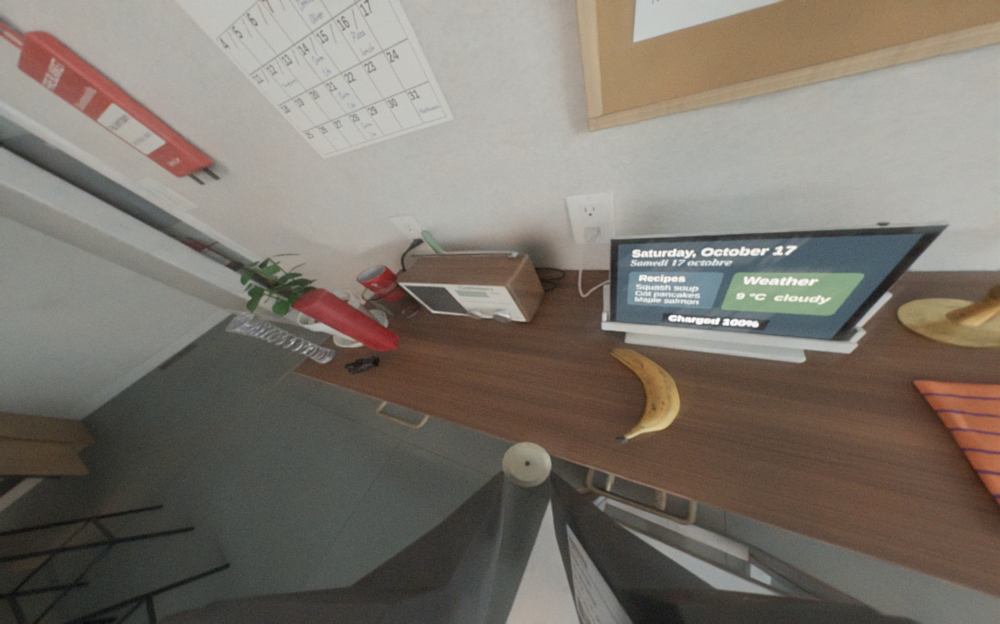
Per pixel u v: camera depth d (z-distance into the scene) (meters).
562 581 0.284
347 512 1.088
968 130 0.246
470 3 0.266
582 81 0.295
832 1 0.202
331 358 0.593
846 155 0.286
